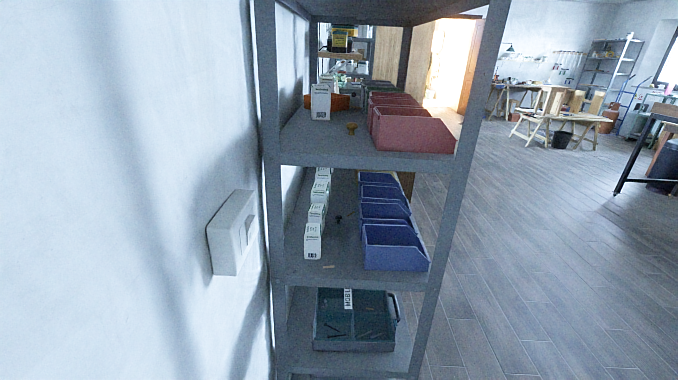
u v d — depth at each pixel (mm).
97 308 218
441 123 623
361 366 905
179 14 304
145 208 268
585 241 2520
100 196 217
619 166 4367
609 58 6306
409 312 1743
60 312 188
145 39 256
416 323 1675
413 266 780
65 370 193
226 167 452
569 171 4066
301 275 753
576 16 6619
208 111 386
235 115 477
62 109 183
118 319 241
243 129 519
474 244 2397
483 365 1469
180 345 338
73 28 186
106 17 212
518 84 6644
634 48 6128
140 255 265
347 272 771
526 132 6031
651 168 3596
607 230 2699
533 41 6840
